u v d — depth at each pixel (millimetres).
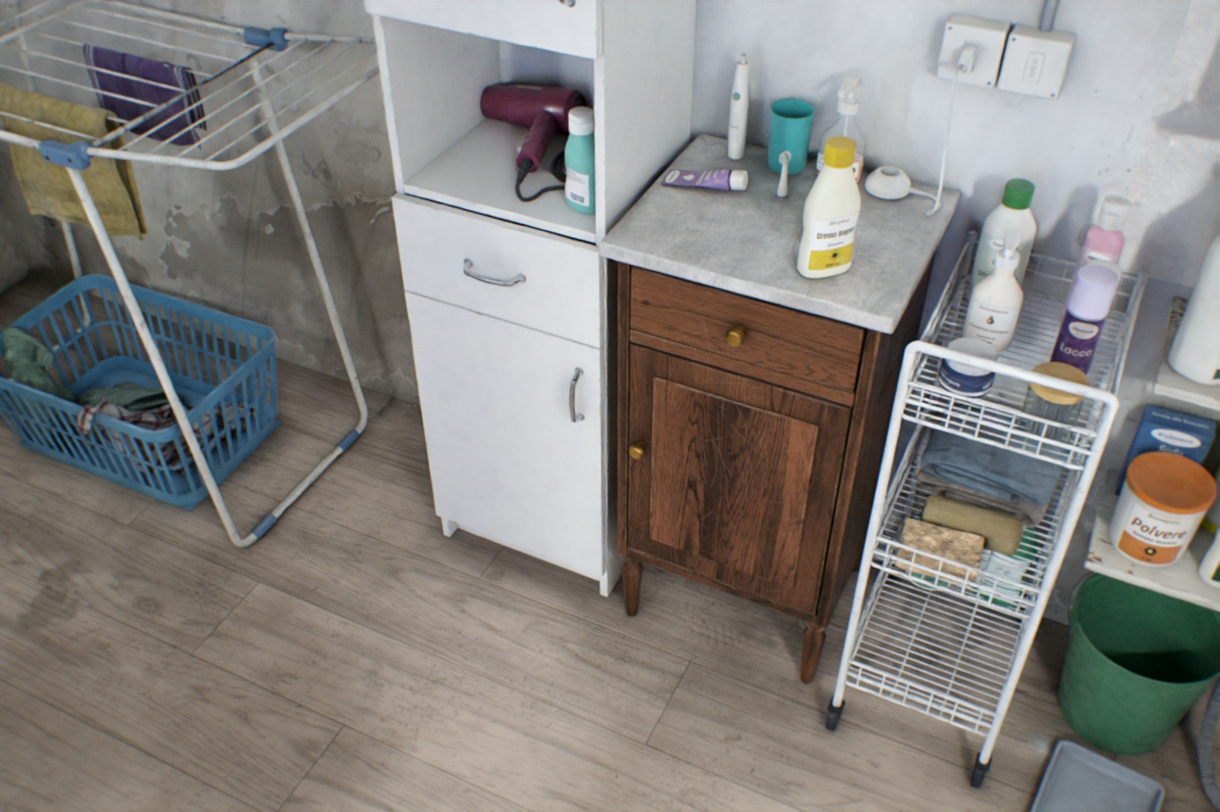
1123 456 1963
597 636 2224
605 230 1753
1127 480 1785
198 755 2031
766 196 1789
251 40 2160
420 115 1871
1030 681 2141
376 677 2155
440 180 1891
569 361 1927
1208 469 1905
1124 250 1750
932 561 1747
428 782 1989
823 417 1727
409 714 2093
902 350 1858
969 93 1715
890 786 1979
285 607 2282
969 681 2141
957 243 1867
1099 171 1697
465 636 2226
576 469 2082
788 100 1822
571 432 2029
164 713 2097
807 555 1917
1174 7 1526
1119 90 1618
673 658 2184
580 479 2093
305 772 2005
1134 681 1870
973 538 1768
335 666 2174
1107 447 1967
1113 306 1780
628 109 1700
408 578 2337
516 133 2013
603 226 1749
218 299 2852
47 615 2270
